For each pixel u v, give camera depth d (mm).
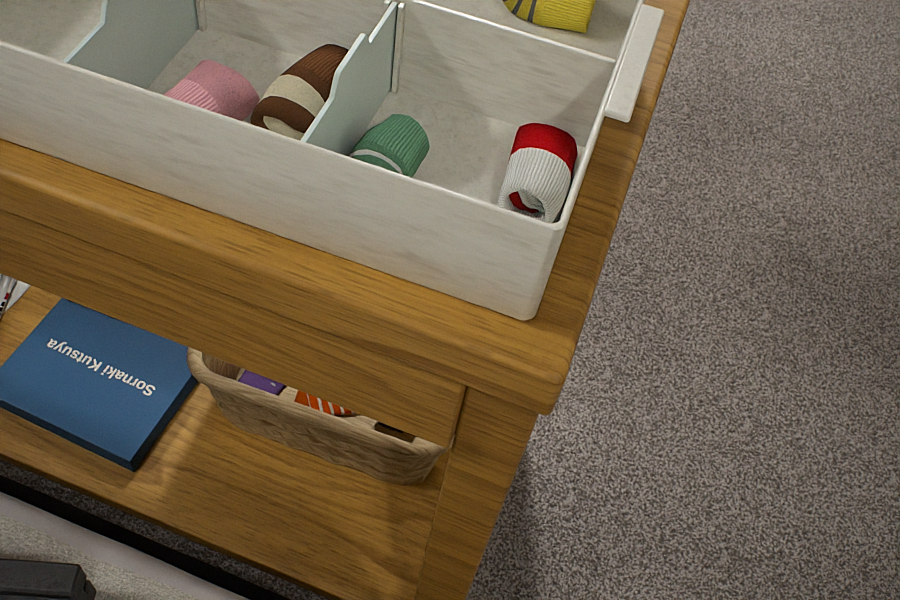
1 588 435
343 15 471
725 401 1279
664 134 1606
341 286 416
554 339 409
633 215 1479
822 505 1195
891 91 1743
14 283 994
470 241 382
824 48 1806
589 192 467
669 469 1205
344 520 869
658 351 1320
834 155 1616
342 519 870
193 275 443
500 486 520
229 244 424
